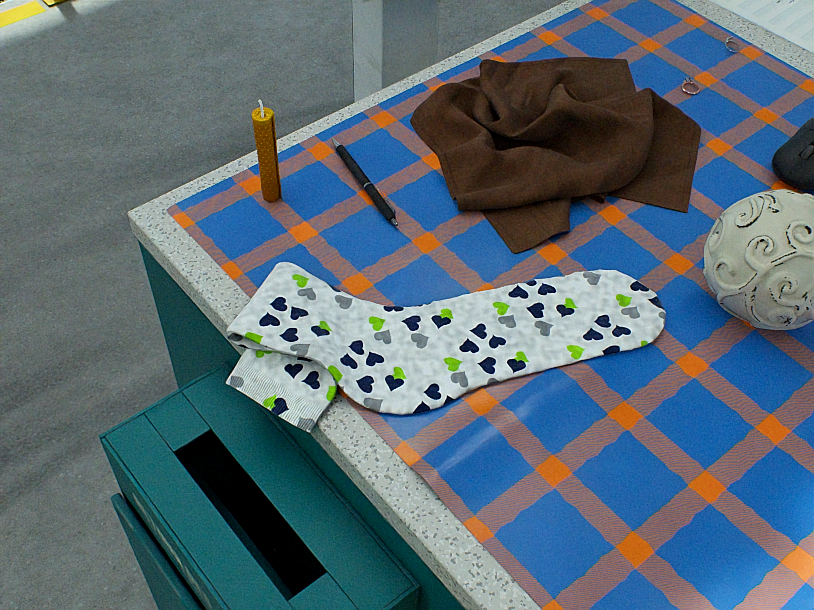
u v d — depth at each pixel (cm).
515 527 68.9
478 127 94.9
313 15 275.6
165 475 79.0
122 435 81.5
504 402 75.9
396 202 91.1
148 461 79.9
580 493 70.8
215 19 273.1
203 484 89.4
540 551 67.7
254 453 80.6
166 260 86.5
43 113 243.4
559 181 89.2
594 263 86.4
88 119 242.2
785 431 74.9
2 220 217.7
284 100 249.2
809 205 75.8
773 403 76.6
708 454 73.3
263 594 72.5
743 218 76.5
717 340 80.8
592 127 93.3
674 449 73.5
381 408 74.8
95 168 230.0
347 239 87.7
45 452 177.8
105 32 267.6
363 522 76.6
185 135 238.9
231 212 89.7
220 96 249.7
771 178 94.6
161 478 78.8
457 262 86.1
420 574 72.1
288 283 81.0
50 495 171.9
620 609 65.0
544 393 76.2
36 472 175.0
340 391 76.4
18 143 235.5
